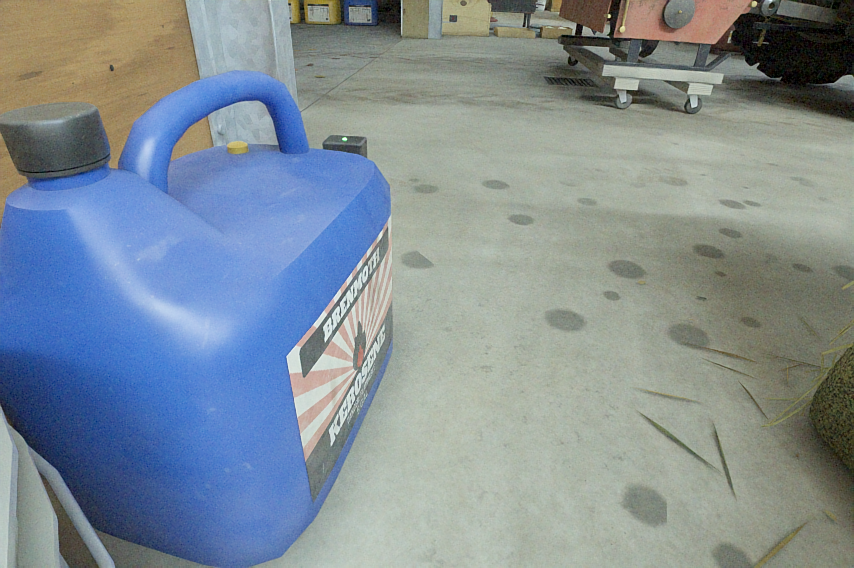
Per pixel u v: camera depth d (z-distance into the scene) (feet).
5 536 0.281
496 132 5.005
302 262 1.097
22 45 1.332
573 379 1.910
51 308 0.872
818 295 2.495
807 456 1.608
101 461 1.055
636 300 2.404
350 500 1.438
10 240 0.851
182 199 1.259
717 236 3.064
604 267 2.676
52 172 0.807
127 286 0.862
